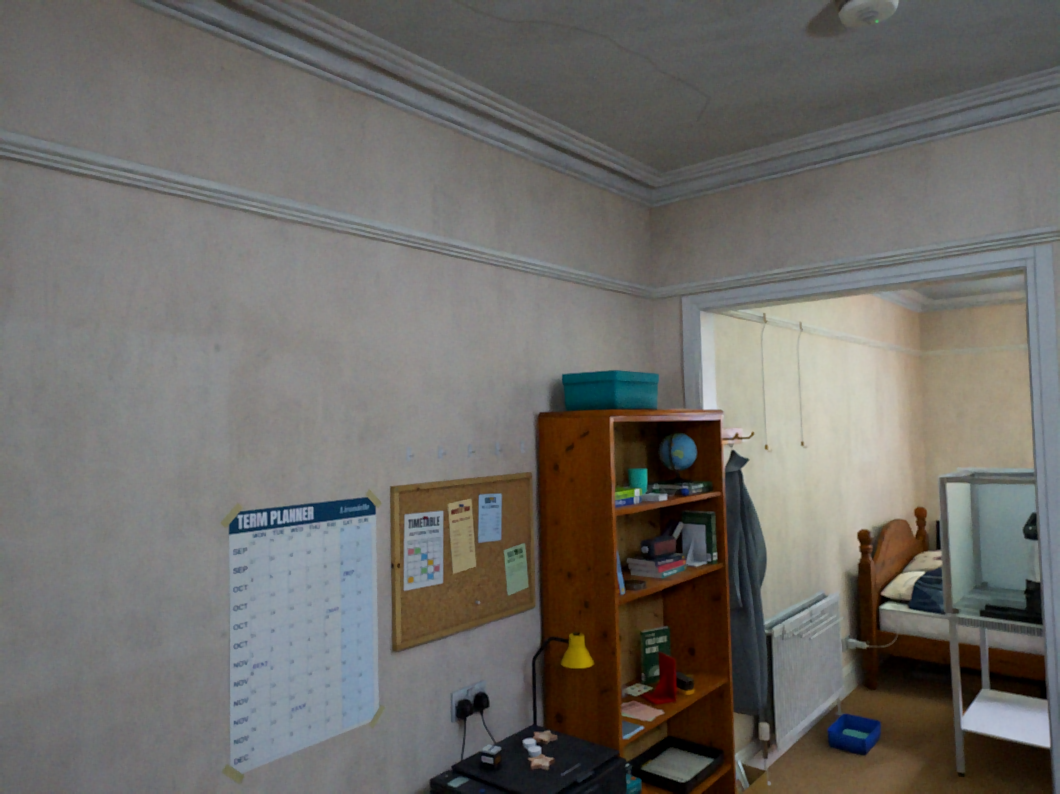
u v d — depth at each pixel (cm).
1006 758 393.0
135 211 160.3
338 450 196.8
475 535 232.4
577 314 281.0
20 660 141.1
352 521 199.0
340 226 198.7
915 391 662.3
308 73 194.9
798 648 396.9
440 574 220.4
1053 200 233.8
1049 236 232.8
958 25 195.8
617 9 183.2
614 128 256.7
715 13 186.3
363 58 197.7
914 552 586.3
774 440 418.6
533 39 196.3
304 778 185.3
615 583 236.3
